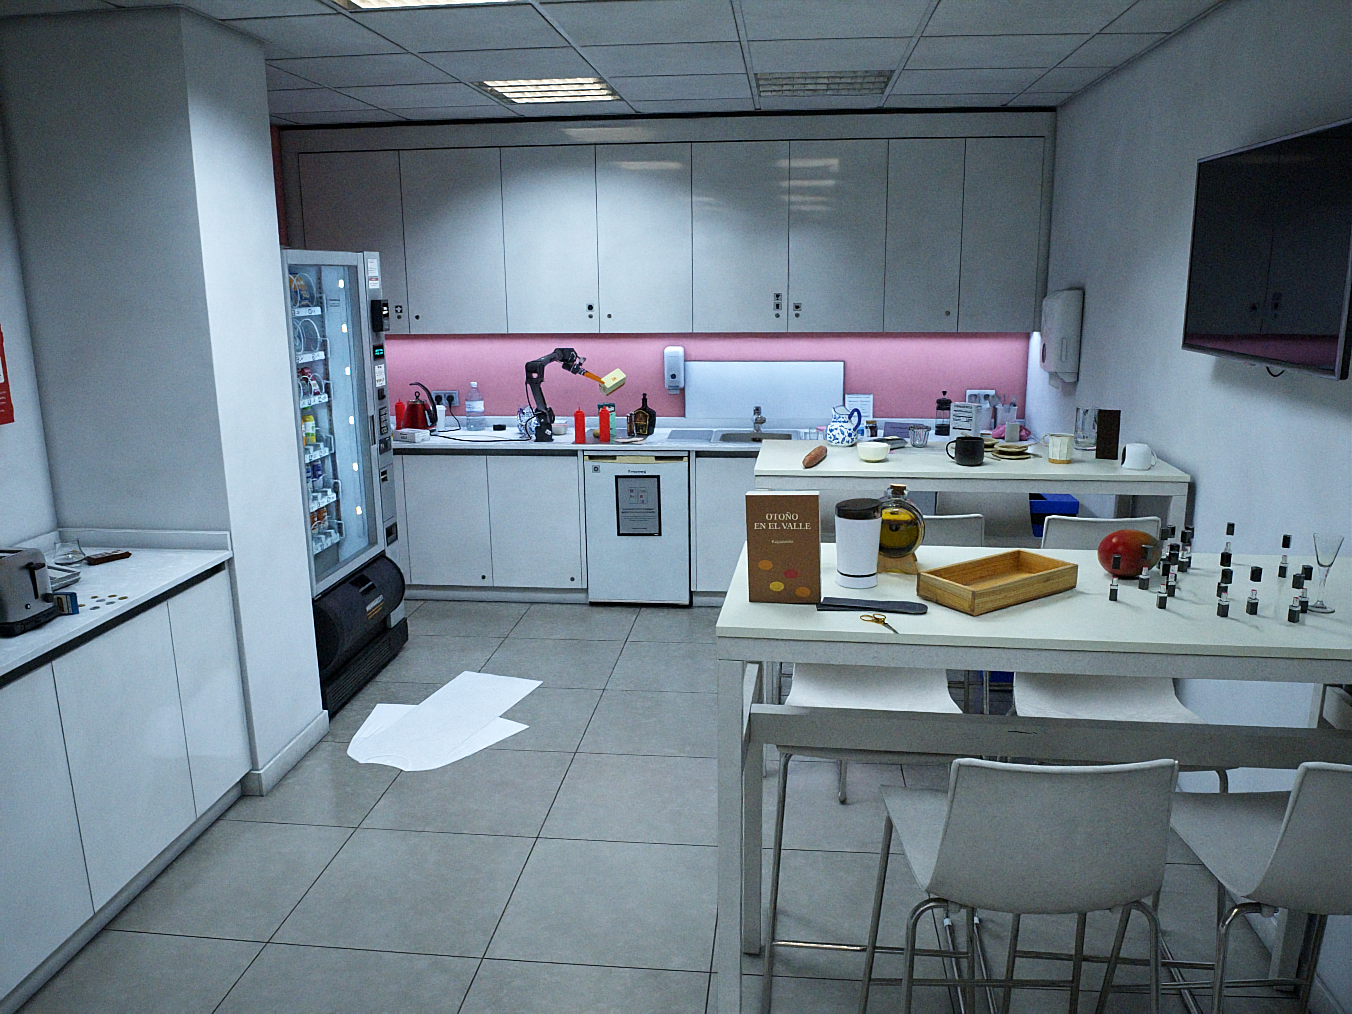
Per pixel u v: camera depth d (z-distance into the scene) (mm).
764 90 4556
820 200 5196
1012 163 5063
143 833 2888
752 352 5726
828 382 5705
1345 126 2149
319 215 5469
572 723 4074
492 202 5363
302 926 2791
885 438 3728
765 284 5317
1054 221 5037
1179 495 3230
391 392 5987
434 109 4930
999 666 1819
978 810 1602
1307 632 1803
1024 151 5045
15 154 3099
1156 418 3597
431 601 5618
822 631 1849
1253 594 1895
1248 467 2856
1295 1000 2448
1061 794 1571
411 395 5979
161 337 3184
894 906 2867
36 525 3271
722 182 5225
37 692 2465
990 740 2148
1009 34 3475
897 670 2618
